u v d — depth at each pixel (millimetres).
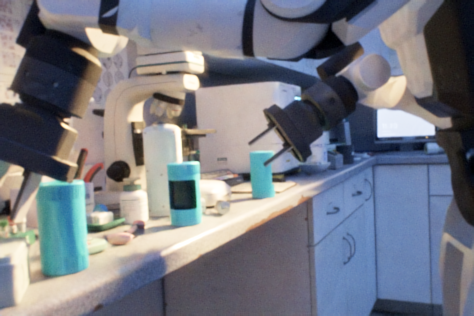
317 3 486
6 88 1228
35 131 550
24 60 550
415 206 2578
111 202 1156
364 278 2370
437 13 667
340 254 1915
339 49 577
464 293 732
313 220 1579
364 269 2375
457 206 847
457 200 812
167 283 1830
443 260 837
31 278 625
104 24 525
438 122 959
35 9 583
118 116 1207
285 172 1737
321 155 1845
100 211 1014
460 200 796
